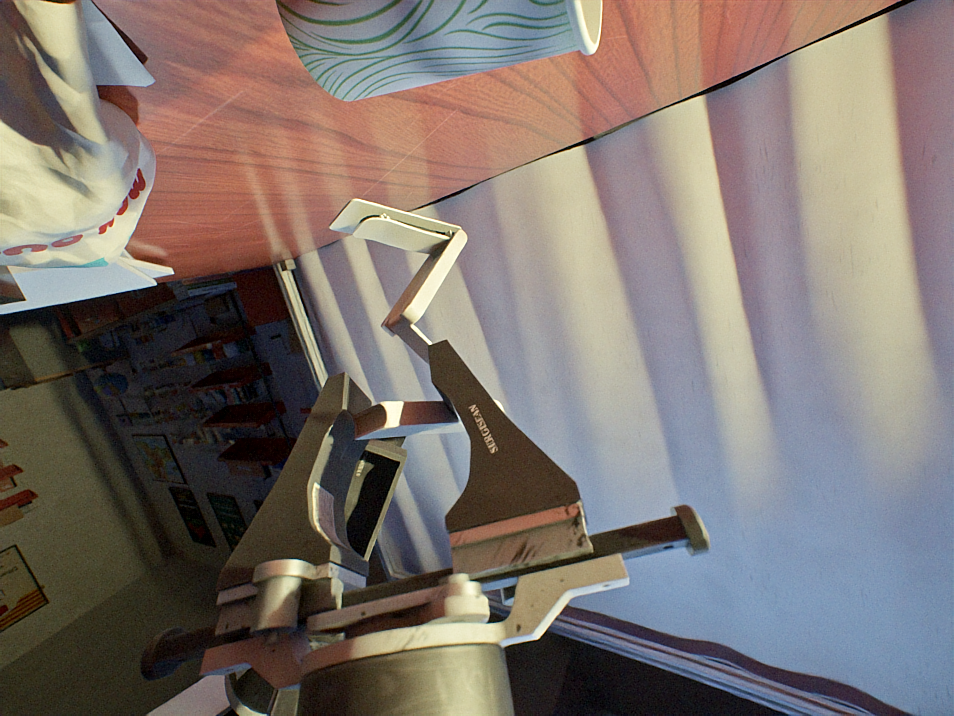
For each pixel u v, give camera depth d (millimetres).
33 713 3539
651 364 737
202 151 322
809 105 522
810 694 747
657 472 790
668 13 313
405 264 923
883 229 531
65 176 188
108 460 4933
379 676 92
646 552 115
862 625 689
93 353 3841
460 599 99
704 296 645
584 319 757
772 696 756
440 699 91
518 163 691
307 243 918
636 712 2215
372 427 160
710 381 679
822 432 628
